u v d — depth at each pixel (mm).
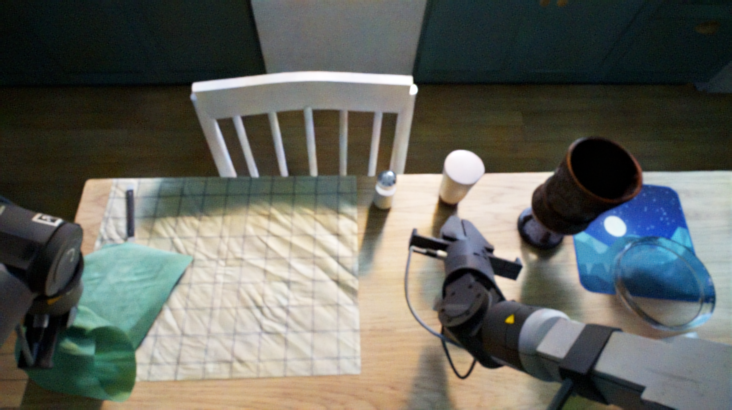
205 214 724
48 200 1547
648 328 660
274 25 1469
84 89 1798
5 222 299
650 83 1914
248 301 657
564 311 668
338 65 1650
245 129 1728
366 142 1719
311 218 728
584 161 620
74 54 1557
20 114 1726
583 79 1769
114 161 1635
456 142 1735
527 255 711
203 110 732
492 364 415
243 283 670
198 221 718
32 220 310
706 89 1834
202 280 670
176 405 586
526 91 1881
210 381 602
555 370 317
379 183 675
